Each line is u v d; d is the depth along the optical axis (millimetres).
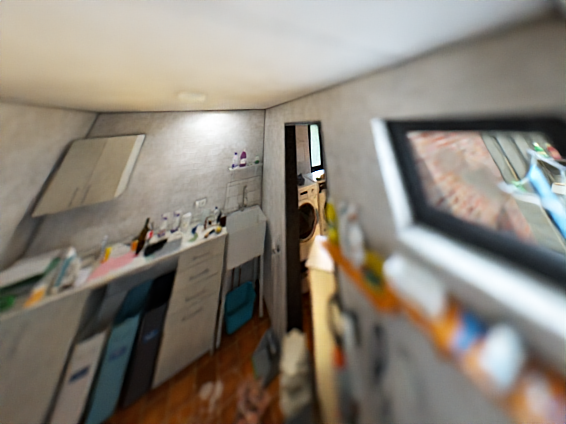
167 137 2472
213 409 1261
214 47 642
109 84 1024
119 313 1519
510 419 498
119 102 1635
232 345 1621
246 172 2782
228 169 2676
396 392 747
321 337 1281
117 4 395
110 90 1165
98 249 1777
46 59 645
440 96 796
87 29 481
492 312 559
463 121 820
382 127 1142
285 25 529
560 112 595
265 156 2927
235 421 1113
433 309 586
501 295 540
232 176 2662
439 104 794
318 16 494
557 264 542
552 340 464
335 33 600
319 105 1701
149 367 1411
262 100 2185
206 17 464
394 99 998
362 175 1103
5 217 1363
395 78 1016
